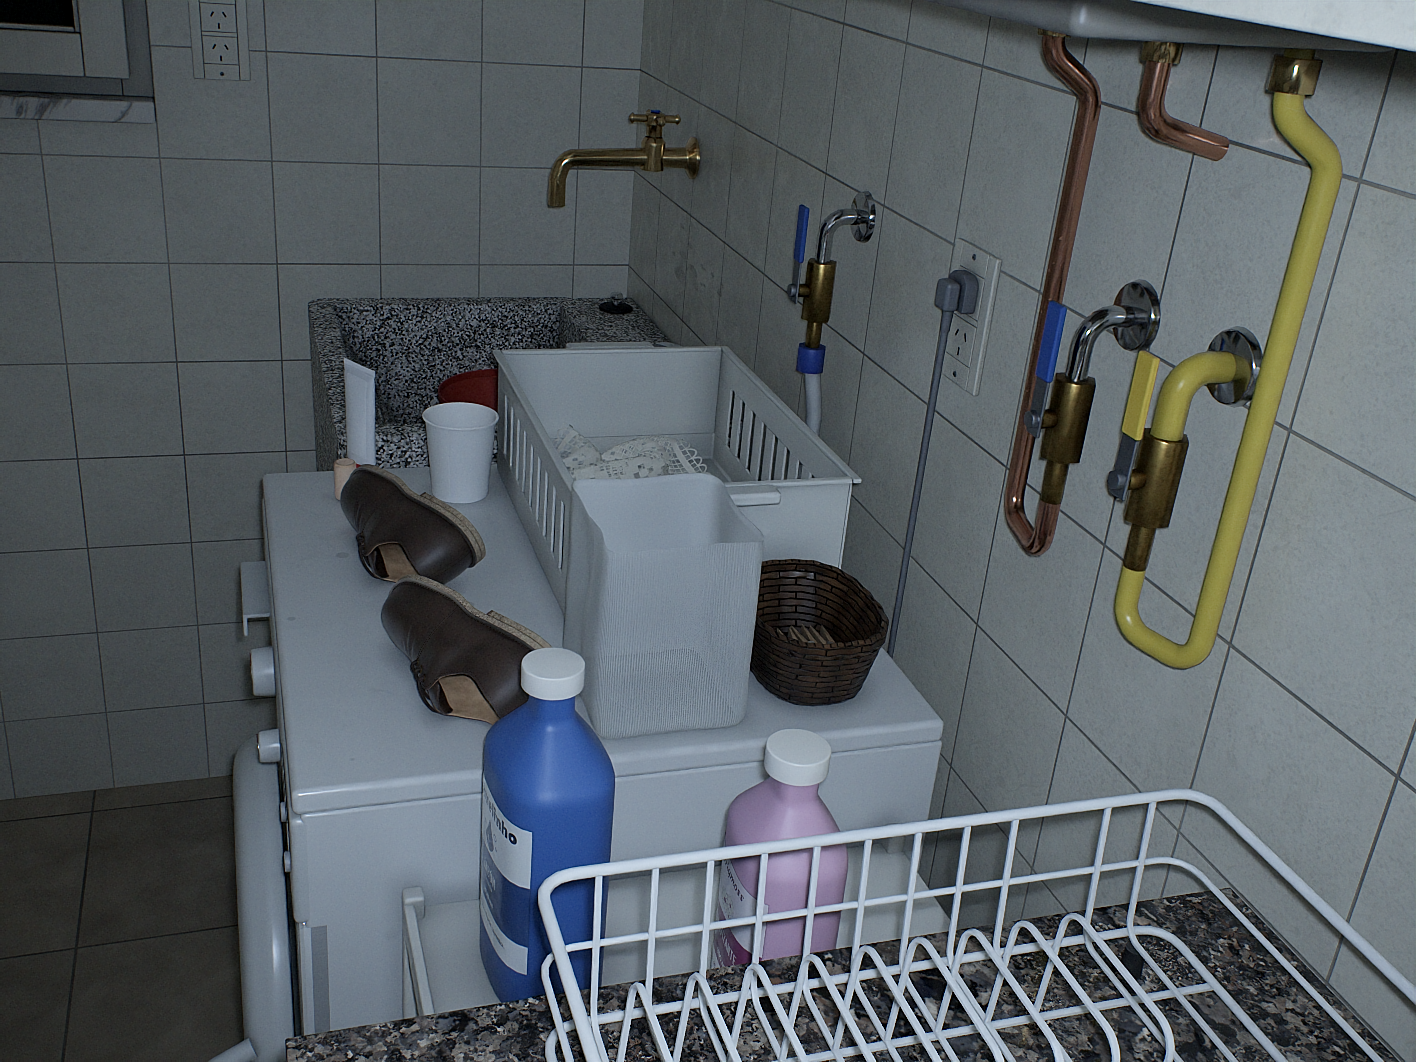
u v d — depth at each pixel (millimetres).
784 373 1648
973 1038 794
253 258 2089
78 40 1880
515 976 977
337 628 1246
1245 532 905
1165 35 692
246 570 1506
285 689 1152
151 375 2117
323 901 1075
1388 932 811
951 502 1277
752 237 1723
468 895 1115
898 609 1339
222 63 1960
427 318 2129
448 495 1501
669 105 2012
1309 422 846
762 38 1655
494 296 2224
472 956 1046
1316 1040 816
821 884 892
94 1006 1952
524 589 1341
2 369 2051
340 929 1091
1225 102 901
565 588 1283
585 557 1138
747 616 1141
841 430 1501
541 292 2244
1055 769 1136
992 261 1173
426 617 1144
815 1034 786
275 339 2150
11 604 2203
